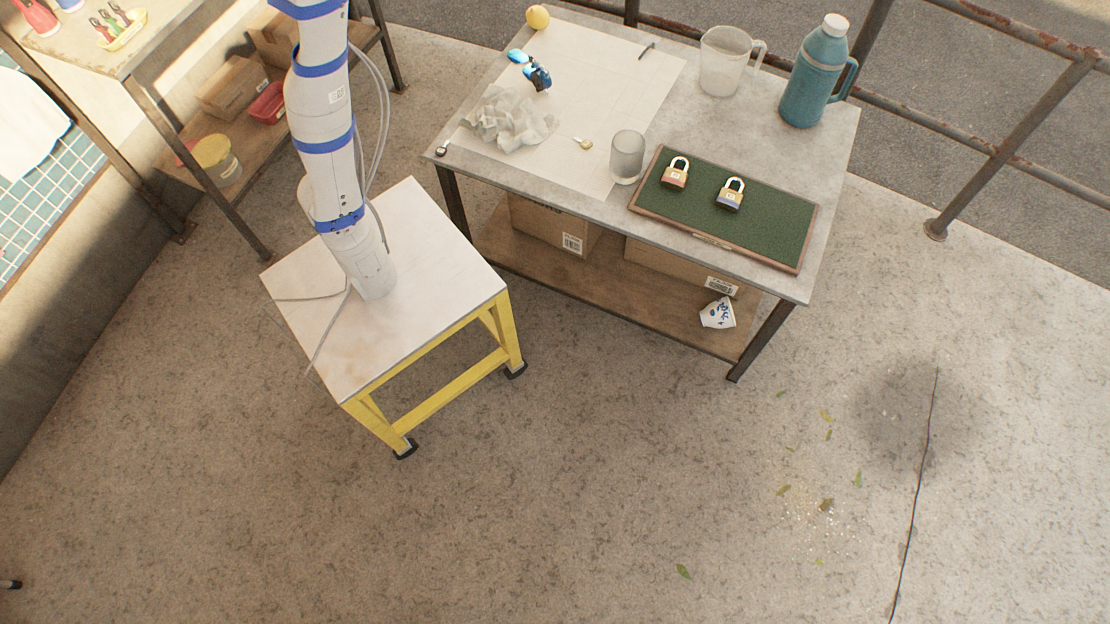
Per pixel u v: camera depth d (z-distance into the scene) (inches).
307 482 62.38
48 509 60.48
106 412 65.79
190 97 69.84
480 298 47.45
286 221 76.87
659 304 64.47
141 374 67.93
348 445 64.12
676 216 48.91
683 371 67.02
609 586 57.55
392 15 94.44
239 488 62.03
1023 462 60.79
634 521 60.27
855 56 54.53
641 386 66.41
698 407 65.23
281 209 77.74
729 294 63.94
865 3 95.28
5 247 51.93
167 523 60.17
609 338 68.89
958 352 66.98
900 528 58.62
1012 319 68.63
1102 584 54.37
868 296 70.46
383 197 51.84
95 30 45.23
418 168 79.84
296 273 48.83
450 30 92.07
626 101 55.11
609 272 66.22
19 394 60.78
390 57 80.08
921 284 71.03
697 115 54.30
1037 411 63.31
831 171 51.46
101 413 65.73
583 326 69.59
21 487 61.56
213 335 70.03
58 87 52.57
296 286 48.30
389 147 81.61
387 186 78.71
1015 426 62.68
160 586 57.14
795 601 56.11
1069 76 47.50
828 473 61.60
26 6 42.61
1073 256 72.61
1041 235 74.15
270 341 69.55
